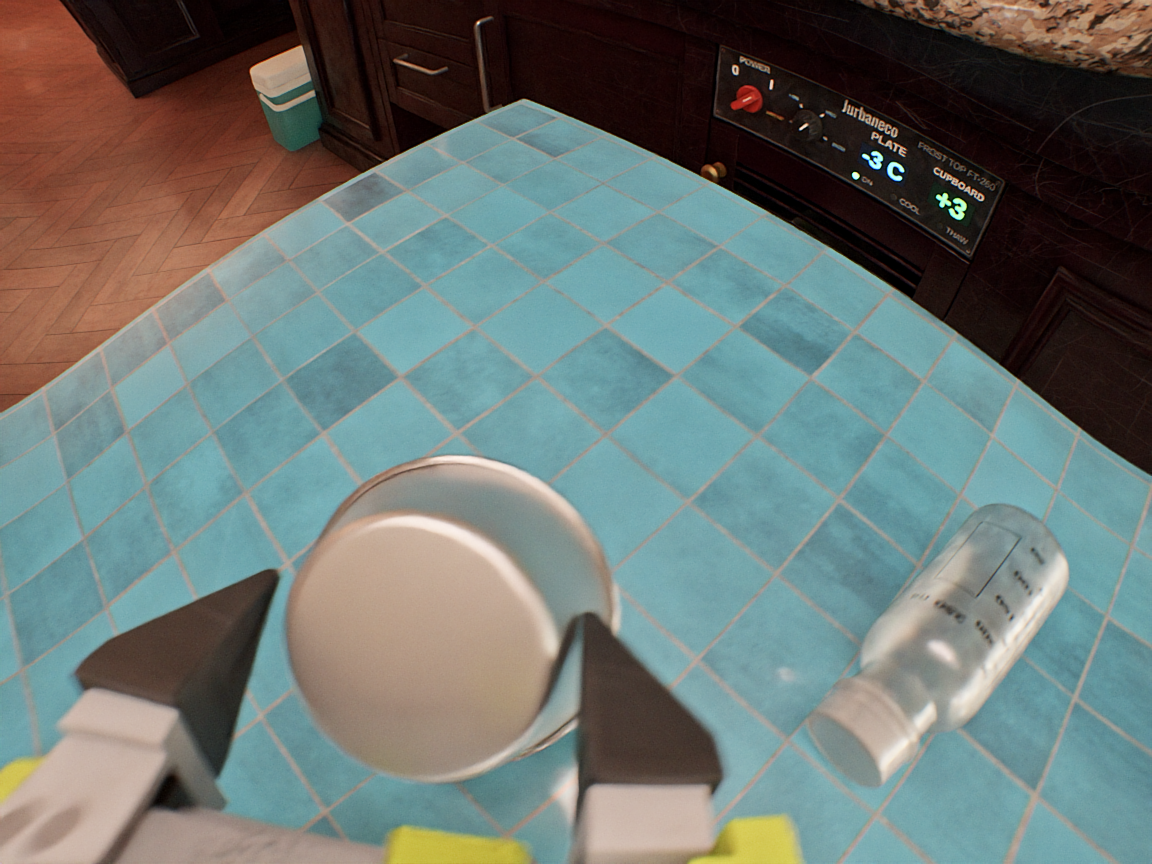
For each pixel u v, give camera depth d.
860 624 0.264
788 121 0.678
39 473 0.327
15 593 0.277
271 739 0.239
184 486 0.319
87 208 1.981
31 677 0.250
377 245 0.435
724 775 0.102
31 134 2.509
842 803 0.216
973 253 0.582
